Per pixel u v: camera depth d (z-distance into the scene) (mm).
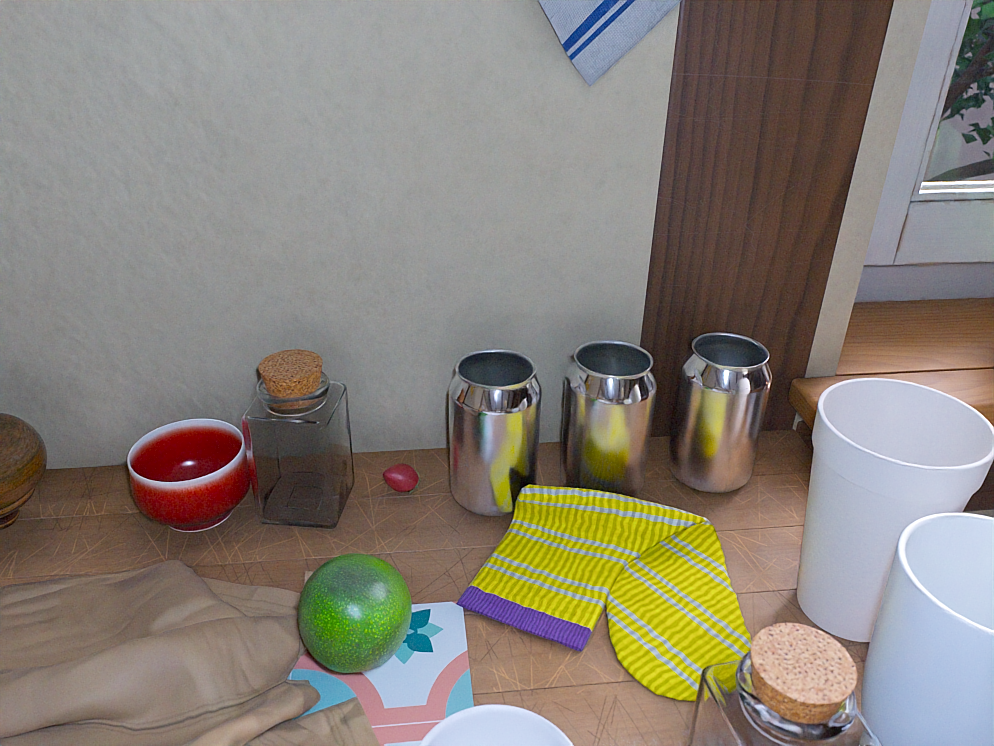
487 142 569
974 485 445
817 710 336
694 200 605
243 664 472
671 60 555
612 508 575
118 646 458
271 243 588
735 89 568
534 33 536
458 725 400
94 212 563
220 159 555
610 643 514
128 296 596
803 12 547
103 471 659
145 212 567
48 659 493
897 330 772
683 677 487
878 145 601
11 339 603
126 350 617
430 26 527
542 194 592
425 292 620
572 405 596
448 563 574
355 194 577
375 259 603
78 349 612
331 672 492
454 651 506
